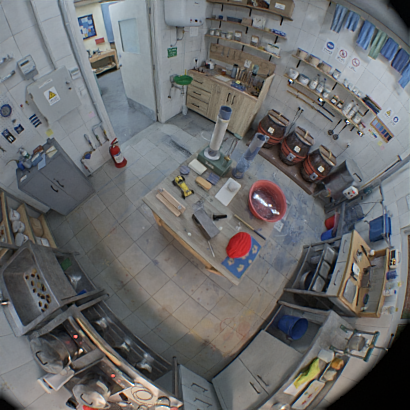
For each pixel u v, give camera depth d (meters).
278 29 1.111
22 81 0.733
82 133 1.601
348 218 1.205
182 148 2.380
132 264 1.482
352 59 0.615
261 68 1.726
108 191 1.965
